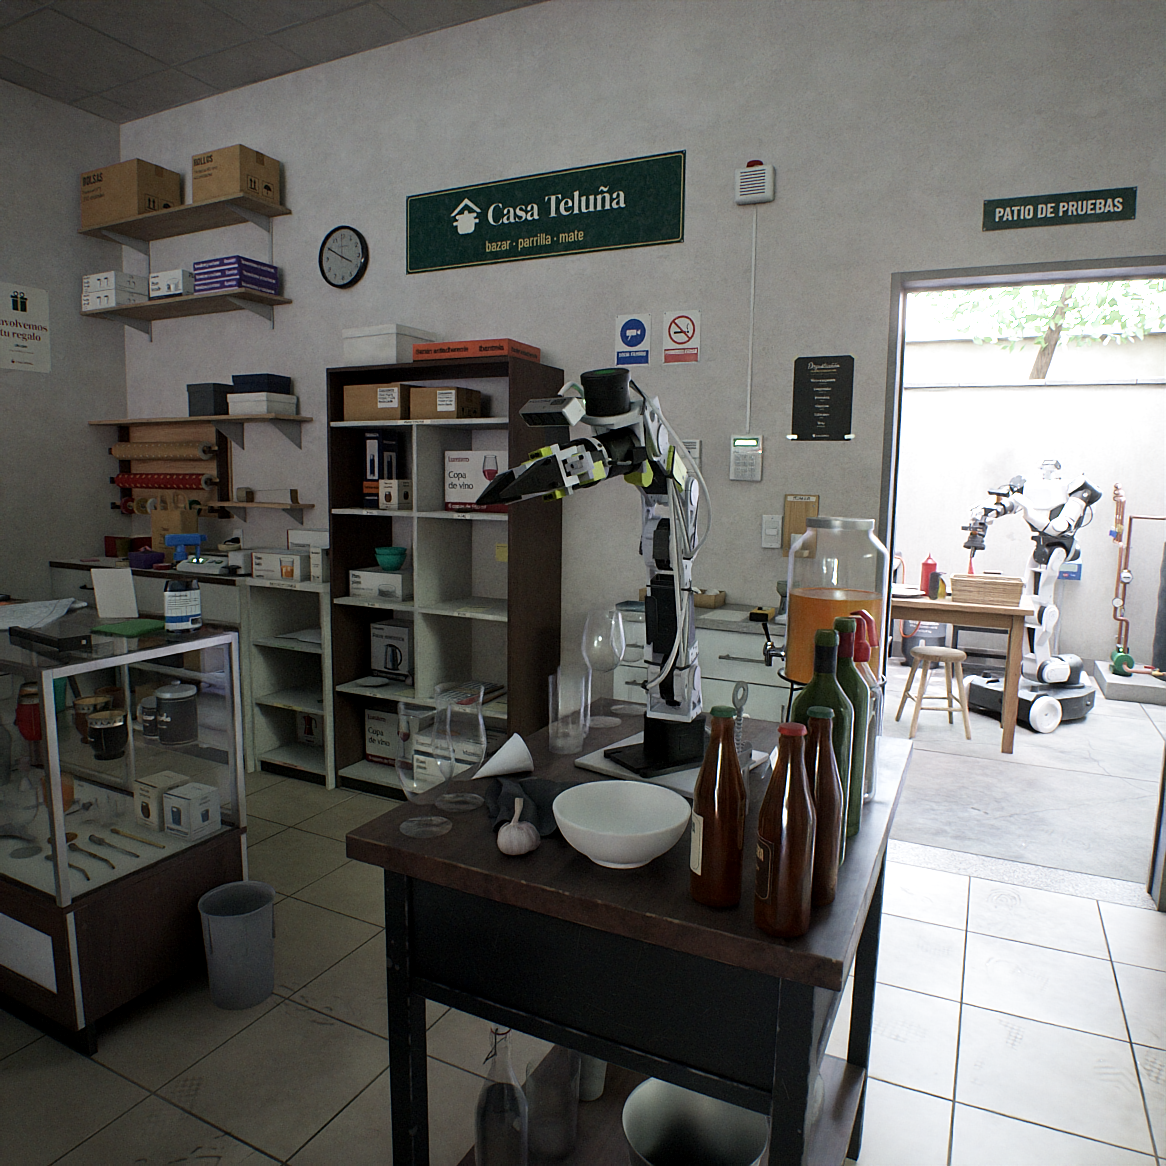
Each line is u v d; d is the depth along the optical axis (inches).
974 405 239.57
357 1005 82.89
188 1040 76.56
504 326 135.65
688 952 35.64
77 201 165.28
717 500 122.94
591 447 39.62
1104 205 97.30
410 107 139.24
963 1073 73.90
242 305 151.06
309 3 127.06
